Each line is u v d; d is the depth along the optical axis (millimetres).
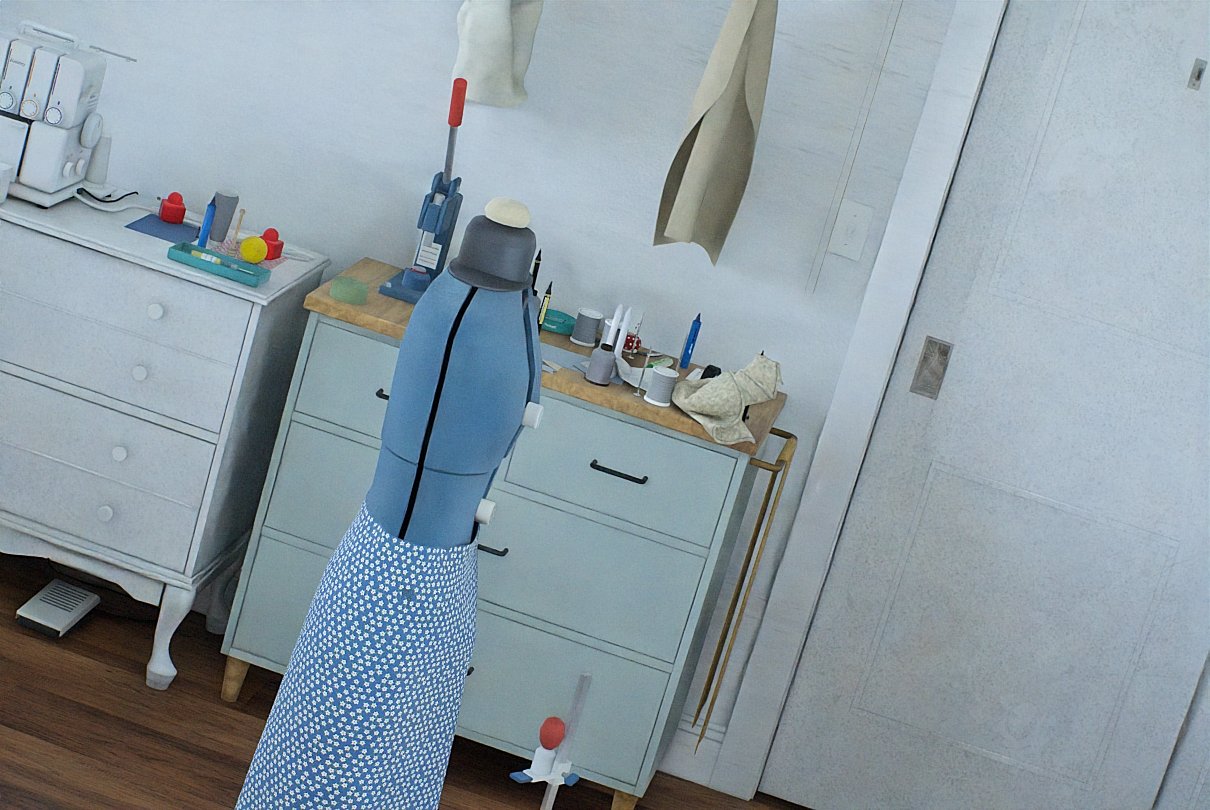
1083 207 5964
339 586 4360
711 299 6113
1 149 5881
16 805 5284
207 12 6177
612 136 6080
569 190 6119
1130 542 6085
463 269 4311
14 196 5941
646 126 6064
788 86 5996
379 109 6155
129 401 5863
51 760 5507
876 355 6056
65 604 6129
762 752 6270
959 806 6263
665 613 5797
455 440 4278
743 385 5714
